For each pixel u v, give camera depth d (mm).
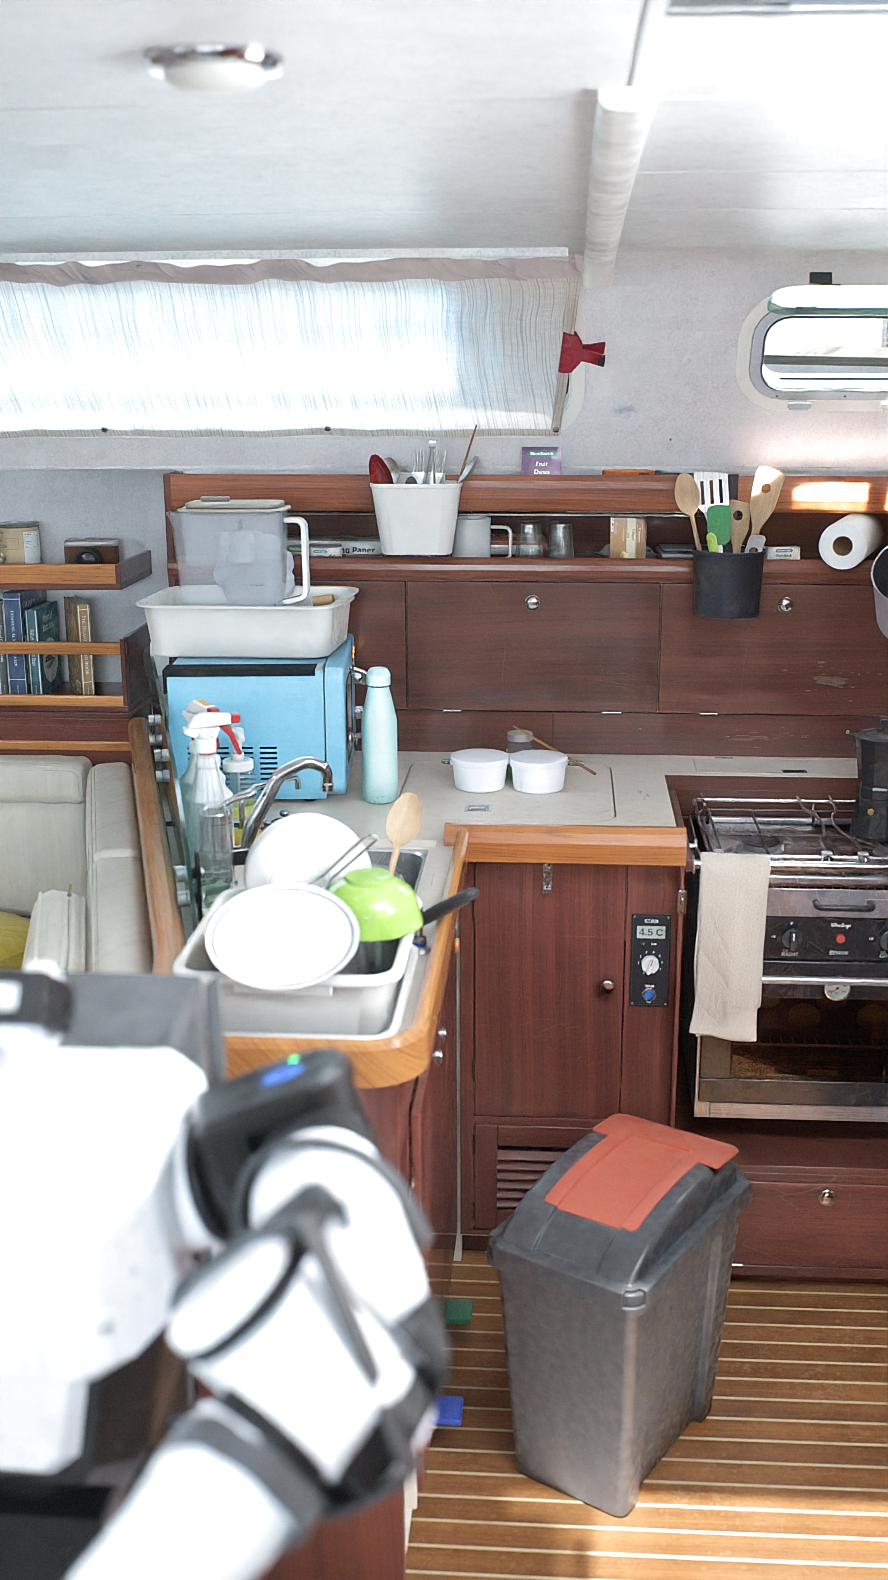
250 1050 1924
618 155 1875
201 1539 698
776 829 3165
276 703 2993
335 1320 777
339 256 2884
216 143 1909
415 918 2090
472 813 2994
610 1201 2385
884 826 2965
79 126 1788
